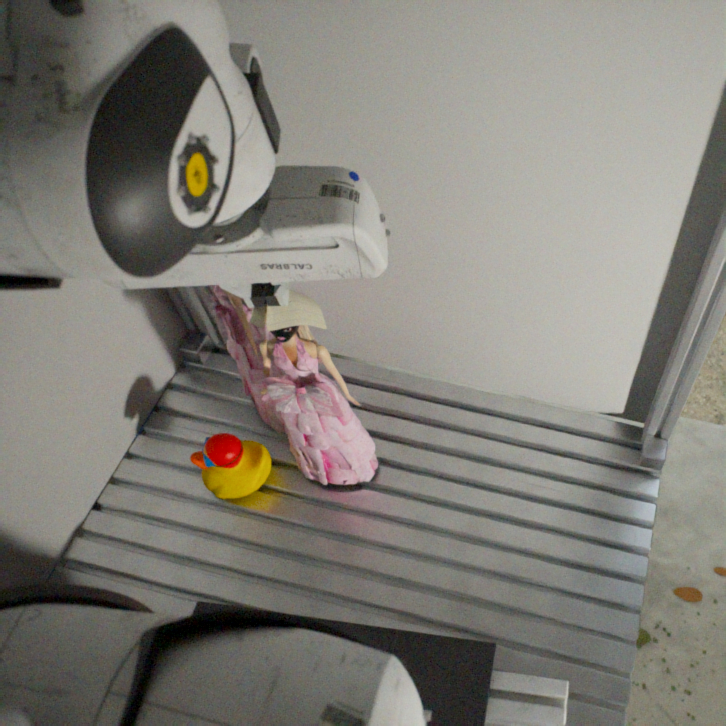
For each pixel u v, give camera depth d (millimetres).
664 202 603
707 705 1432
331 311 845
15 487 675
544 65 527
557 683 677
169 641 318
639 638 1495
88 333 726
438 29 523
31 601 342
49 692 288
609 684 717
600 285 703
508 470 842
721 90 511
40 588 350
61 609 337
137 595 741
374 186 665
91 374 743
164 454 831
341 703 303
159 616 342
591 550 793
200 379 889
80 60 274
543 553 790
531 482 835
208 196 328
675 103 527
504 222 664
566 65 523
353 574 777
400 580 770
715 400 1844
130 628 324
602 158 582
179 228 309
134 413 829
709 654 1486
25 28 270
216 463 752
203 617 319
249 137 401
